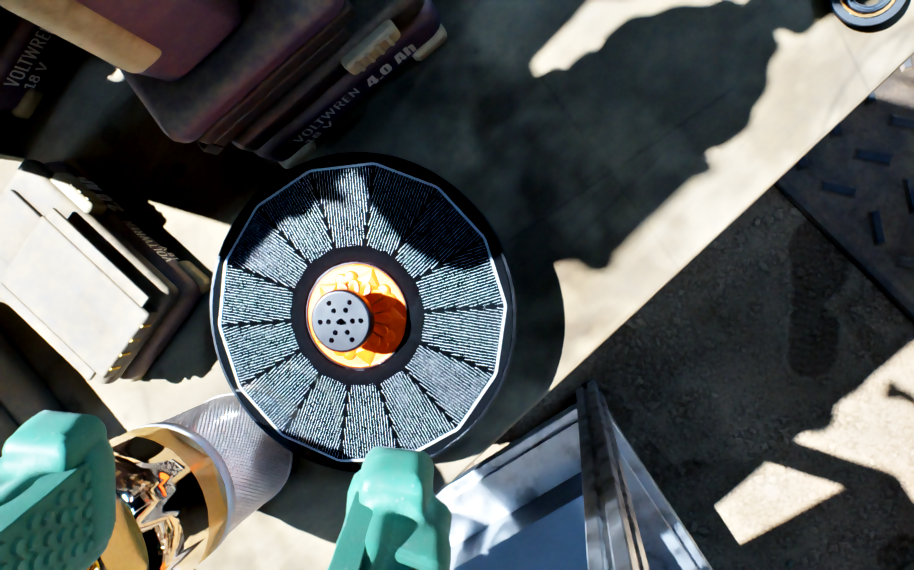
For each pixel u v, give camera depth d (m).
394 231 0.300
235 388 0.321
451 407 0.302
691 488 1.169
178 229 0.357
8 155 0.357
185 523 0.251
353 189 0.301
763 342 1.125
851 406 1.110
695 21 0.302
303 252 0.308
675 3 0.303
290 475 0.359
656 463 1.176
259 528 0.365
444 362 0.301
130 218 0.355
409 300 0.301
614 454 0.801
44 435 0.125
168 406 0.368
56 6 0.178
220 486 0.282
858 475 1.118
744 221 1.113
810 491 1.134
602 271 0.320
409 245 0.299
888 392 1.097
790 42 0.296
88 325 0.320
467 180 0.327
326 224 0.305
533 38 0.316
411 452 0.134
